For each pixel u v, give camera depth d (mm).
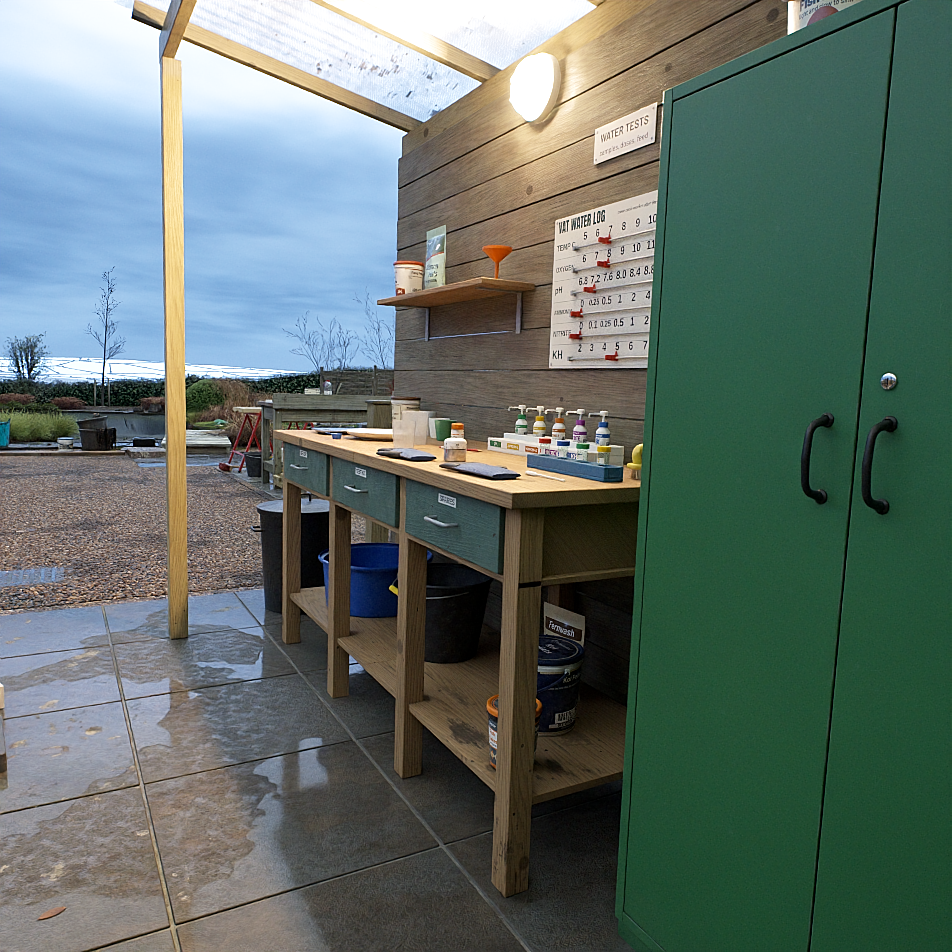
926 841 966
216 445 10949
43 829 1809
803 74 1091
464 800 2001
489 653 2495
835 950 1085
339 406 7720
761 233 1163
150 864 1694
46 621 3315
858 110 1019
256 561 4531
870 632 1025
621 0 2134
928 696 959
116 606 3566
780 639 1153
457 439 2031
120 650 2998
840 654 1065
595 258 2205
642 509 1416
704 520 1281
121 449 10485
